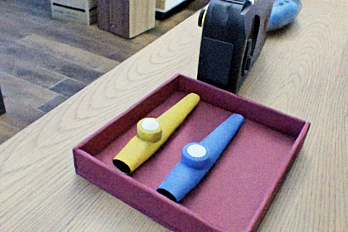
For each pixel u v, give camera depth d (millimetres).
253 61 433
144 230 243
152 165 286
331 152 325
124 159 268
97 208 255
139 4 2470
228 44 340
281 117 326
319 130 351
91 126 330
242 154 305
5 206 250
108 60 2260
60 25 2651
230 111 355
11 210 248
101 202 259
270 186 249
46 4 2983
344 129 356
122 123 308
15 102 1819
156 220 247
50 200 258
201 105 361
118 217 250
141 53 459
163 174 279
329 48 516
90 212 252
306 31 564
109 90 382
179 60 451
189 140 315
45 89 1937
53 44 2387
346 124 363
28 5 2934
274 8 528
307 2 688
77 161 269
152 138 285
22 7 2888
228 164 293
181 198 249
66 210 251
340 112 380
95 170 261
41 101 1843
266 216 260
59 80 2022
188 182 256
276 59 474
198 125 333
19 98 1851
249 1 347
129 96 376
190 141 314
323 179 296
